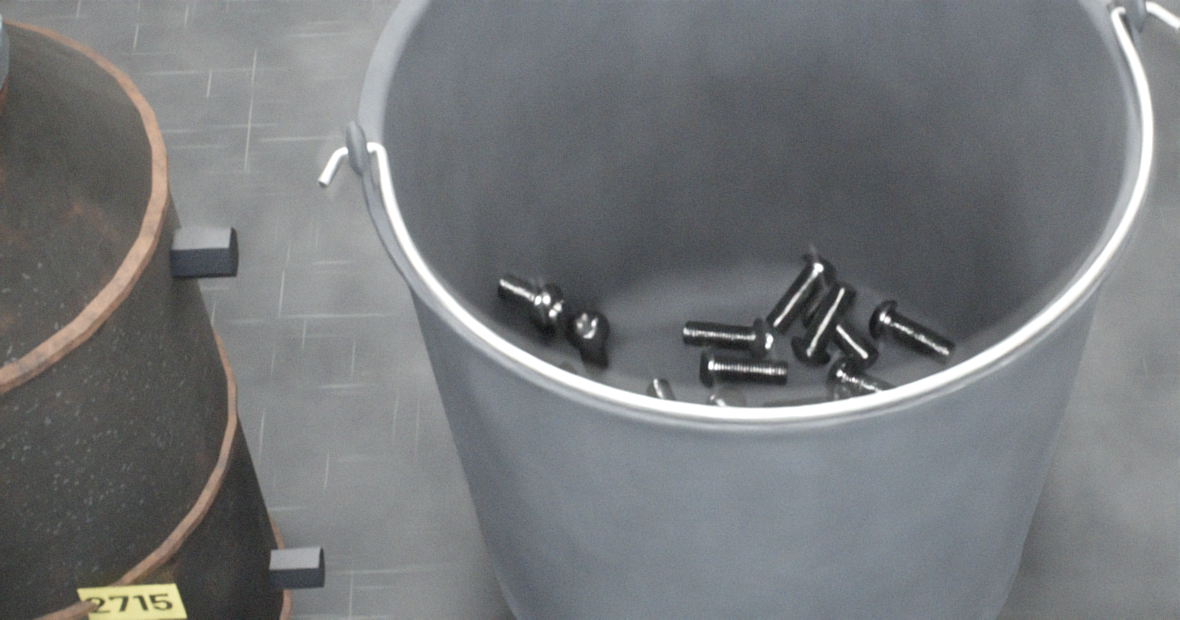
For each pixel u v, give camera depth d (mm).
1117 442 1076
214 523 843
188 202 1184
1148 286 1135
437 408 1098
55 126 725
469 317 782
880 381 1067
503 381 810
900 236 1077
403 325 1130
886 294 1108
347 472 1076
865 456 798
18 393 712
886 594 890
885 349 1104
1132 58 847
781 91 1039
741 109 1048
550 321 1021
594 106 1020
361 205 1180
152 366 762
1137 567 1033
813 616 888
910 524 850
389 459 1080
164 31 1263
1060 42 914
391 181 818
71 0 1280
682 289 1122
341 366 1115
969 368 769
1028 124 962
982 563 926
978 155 1005
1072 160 932
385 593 1034
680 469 800
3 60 697
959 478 841
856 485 812
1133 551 1039
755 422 762
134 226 735
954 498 852
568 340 1060
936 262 1071
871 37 1001
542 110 1000
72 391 729
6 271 702
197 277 772
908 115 1022
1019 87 956
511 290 1027
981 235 1032
